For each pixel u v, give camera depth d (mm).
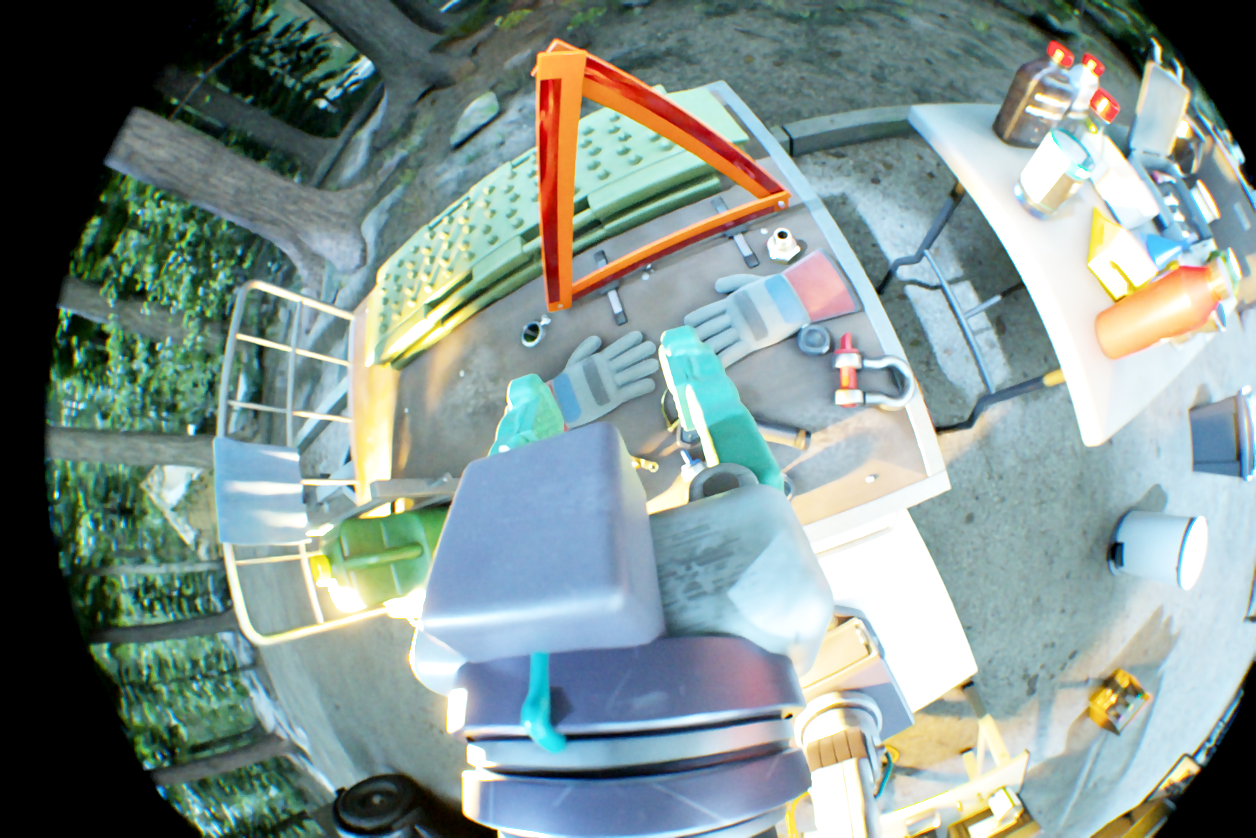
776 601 50
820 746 263
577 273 610
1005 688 749
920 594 544
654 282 568
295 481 552
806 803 890
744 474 89
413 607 662
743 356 520
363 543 437
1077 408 289
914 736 832
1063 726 569
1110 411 246
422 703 1428
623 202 523
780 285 481
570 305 583
